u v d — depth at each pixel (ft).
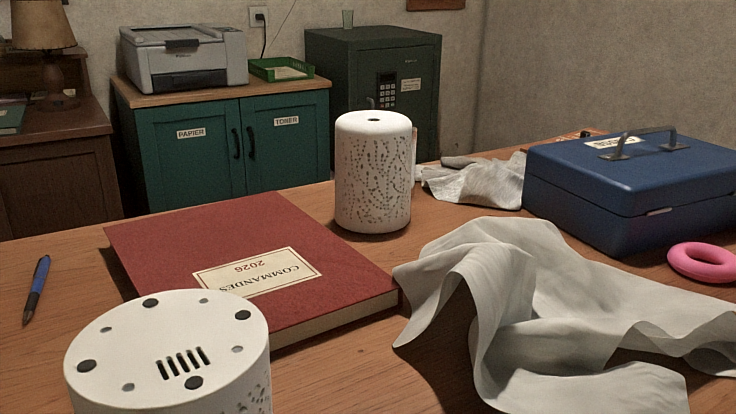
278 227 2.236
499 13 9.839
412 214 2.569
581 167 2.281
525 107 9.735
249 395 0.945
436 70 8.154
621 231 2.144
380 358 1.645
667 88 7.452
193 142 6.784
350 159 2.276
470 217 2.543
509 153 3.380
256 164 7.257
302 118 7.368
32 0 5.816
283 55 8.625
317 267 1.950
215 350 0.960
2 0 6.712
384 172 2.309
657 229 2.213
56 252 2.219
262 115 7.086
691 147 2.529
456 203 2.687
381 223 2.359
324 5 8.659
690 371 1.604
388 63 7.794
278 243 2.112
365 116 2.384
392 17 9.292
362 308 1.800
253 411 0.962
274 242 2.119
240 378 0.906
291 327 1.666
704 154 2.439
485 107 10.627
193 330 1.011
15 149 5.546
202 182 7.020
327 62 8.035
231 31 6.679
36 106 6.315
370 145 2.224
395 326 1.789
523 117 9.823
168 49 6.371
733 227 2.450
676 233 2.277
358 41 7.449
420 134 8.503
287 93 7.115
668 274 2.096
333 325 1.757
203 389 0.874
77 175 5.932
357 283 1.857
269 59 7.926
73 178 5.923
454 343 1.712
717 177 2.253
